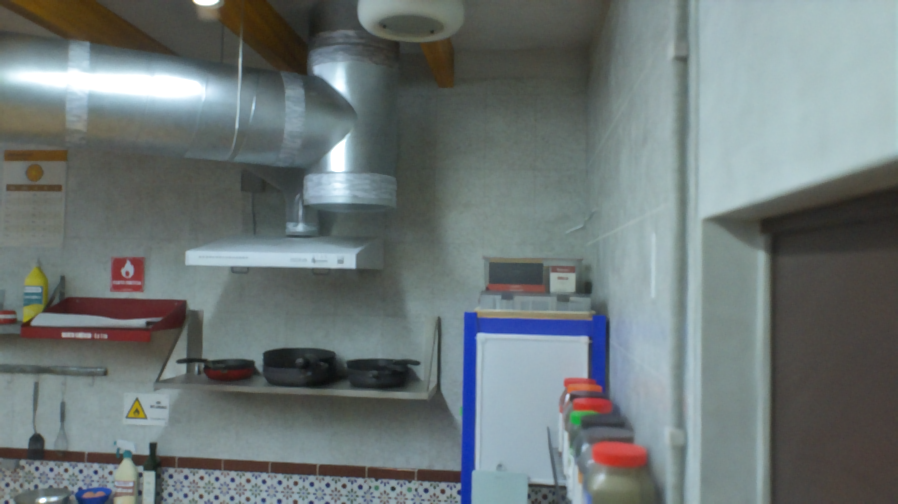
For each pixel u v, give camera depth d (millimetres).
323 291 2898
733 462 982
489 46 2820
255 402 2911
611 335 1938
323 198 2325
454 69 2881
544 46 2817
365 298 2877
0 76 1867
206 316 2949
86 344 3004
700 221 1001
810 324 846
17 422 3025
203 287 2956
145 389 2966
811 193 693
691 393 1021
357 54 2329
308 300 2903
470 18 2515
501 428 1976
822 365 810
